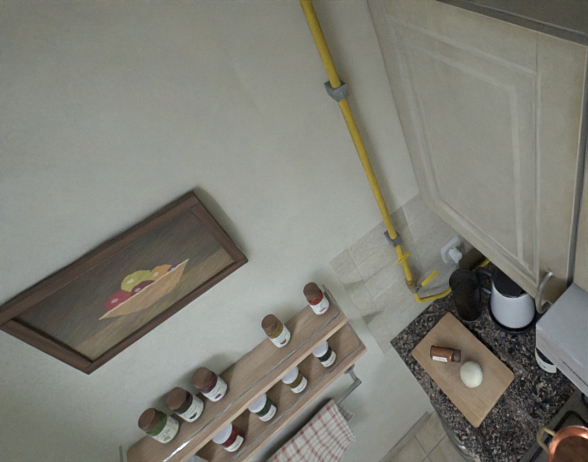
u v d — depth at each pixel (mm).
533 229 785
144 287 764
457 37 644
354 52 869
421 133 981
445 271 1511
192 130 721
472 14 585
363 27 858
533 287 907
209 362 967
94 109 616
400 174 1125
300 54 793
